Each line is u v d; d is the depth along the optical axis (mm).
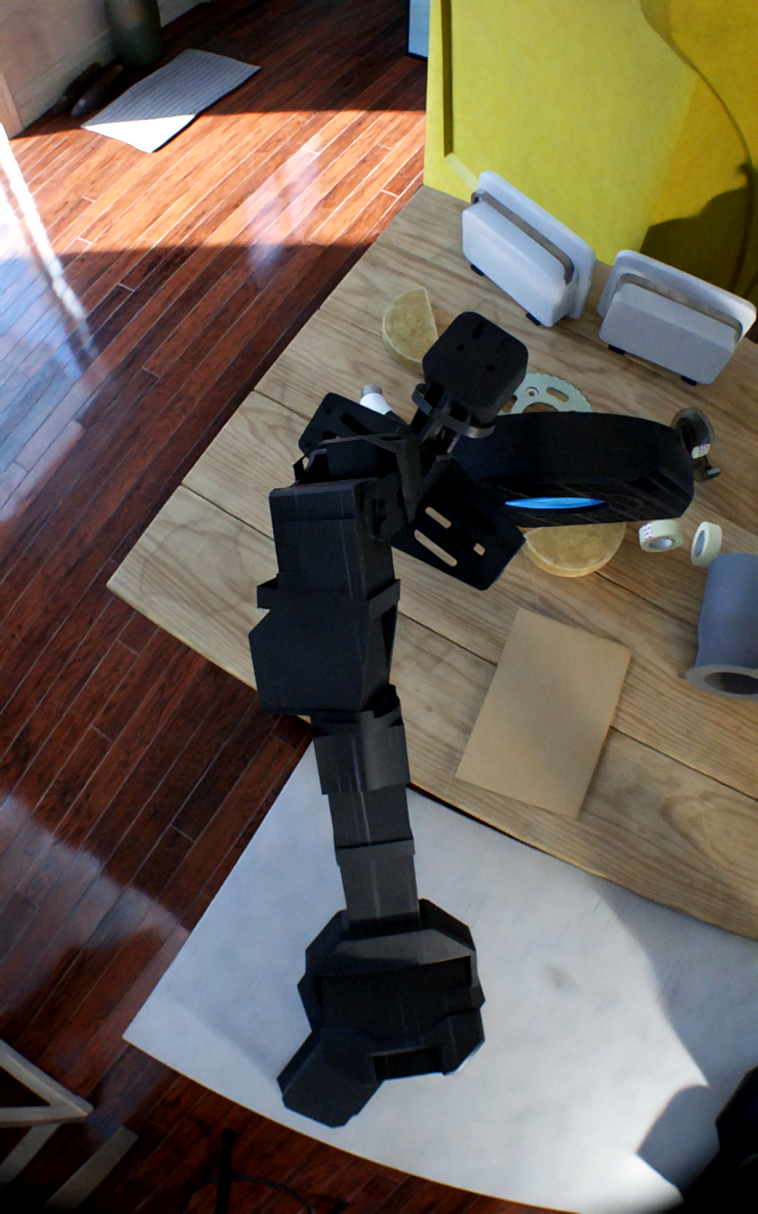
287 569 348
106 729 1493
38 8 2179
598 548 835
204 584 858
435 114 1659
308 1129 599
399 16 2761
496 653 812
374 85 2486
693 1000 650
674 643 806
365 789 348
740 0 689
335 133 2345
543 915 728
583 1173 535
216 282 2042
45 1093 1024
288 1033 668
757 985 645
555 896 739
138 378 1900
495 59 1337
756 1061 585
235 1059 649
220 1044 659
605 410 952
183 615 841
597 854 700
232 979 702
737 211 1235
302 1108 578
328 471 391
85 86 2527
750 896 654
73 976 1225
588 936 711
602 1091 601
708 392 964
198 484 917
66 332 1983
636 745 754
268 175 2249
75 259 2115
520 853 767
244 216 2163
